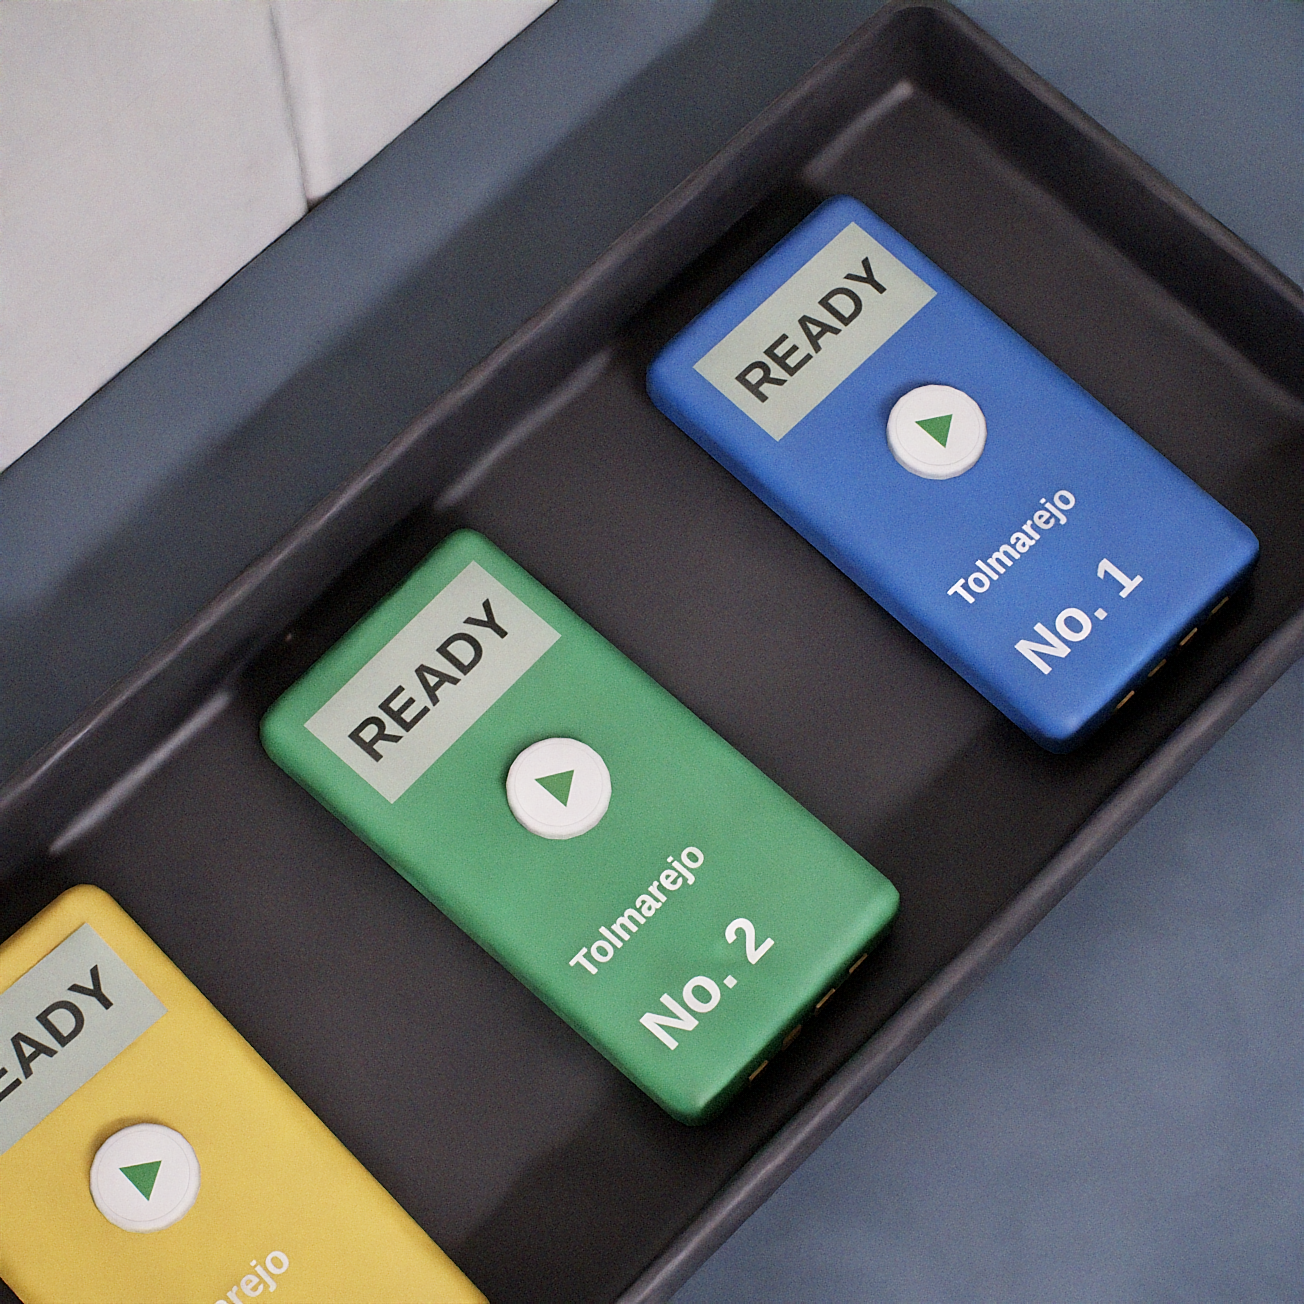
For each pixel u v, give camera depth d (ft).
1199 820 1.674
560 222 1.798
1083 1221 1.595
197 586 1.713
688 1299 1.577
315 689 1.626
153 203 1.651
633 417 1.740
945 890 1.644
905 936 1.634
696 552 1.711
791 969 1.576
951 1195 1.599
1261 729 1.693
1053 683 1.634
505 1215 1.578
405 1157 1.588
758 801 1.608
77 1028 1.558
